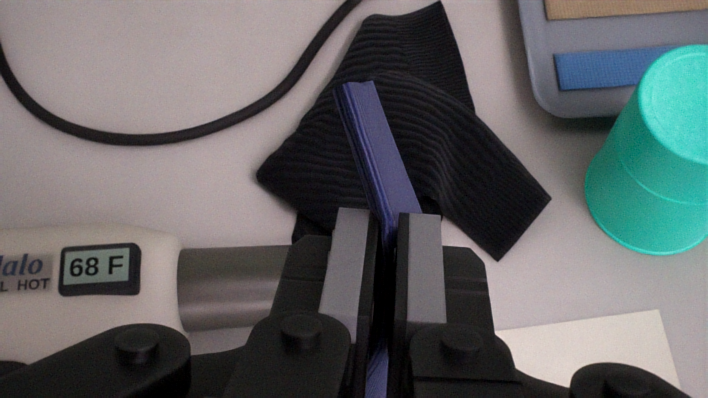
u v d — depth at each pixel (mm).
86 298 421
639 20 559
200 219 517
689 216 457
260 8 576
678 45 548
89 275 420
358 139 139
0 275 424
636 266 497
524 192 502
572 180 519
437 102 510
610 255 500
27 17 579
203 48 565
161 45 567
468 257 141
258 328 109
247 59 561
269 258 443
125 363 101
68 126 537
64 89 556
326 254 139
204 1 580
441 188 494
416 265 129
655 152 425
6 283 423
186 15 576
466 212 508
